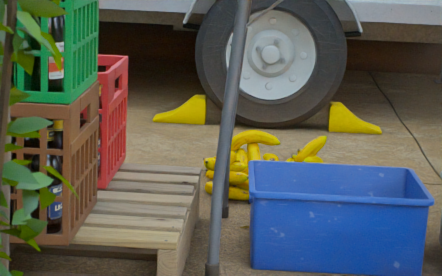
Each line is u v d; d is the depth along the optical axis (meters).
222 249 2.216
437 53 5.223
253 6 3.467
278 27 3.534
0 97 0.789
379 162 3.142
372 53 5.246
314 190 2.331
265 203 2.055
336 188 2.328
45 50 1.707
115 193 2.152
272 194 2.040
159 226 1.931
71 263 2.081
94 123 1.974
